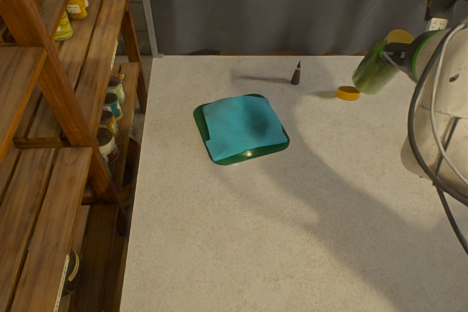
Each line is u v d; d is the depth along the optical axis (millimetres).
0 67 722
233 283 834
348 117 1186
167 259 861
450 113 482
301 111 1193
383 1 1245
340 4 1236
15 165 1022
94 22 1451
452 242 925
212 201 965
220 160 1046
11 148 1066
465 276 871
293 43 1362
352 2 1230
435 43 524
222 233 910
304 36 1324
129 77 1786
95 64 1288
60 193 958
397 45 668
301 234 918
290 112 1187
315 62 1358
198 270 849
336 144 1111
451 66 474
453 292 845
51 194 955
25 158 1023
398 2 1250
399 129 1164
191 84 1248
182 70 1292
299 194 992
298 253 887
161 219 925
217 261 864
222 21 1267
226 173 1024
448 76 478
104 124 1456
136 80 1775
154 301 801
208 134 1093
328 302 818
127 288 816
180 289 820
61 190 964
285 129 1139
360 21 1275
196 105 1186
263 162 1054
